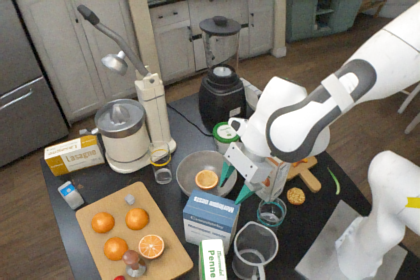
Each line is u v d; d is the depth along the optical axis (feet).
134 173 3.562
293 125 1.485
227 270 2.663
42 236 6.950
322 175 3.014
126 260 2.527
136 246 2.922
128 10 6.862
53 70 7.406
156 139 3.531
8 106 7.122
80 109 8.660
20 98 6.906
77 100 8.414
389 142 6.405
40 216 7.313
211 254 2.149
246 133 2.052
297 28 9.525
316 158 3.165
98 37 7.202
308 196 2.909
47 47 6.872
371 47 1.141
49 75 7.466
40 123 7.901
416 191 1.340
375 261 1.944
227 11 7.758
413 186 1.355
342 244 2.329
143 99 3.064
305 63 9.151
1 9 5.185
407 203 1.381
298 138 1.480
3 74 6.431
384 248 1.735
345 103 1.243
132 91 8.874
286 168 2.617
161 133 3.485
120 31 7.288
